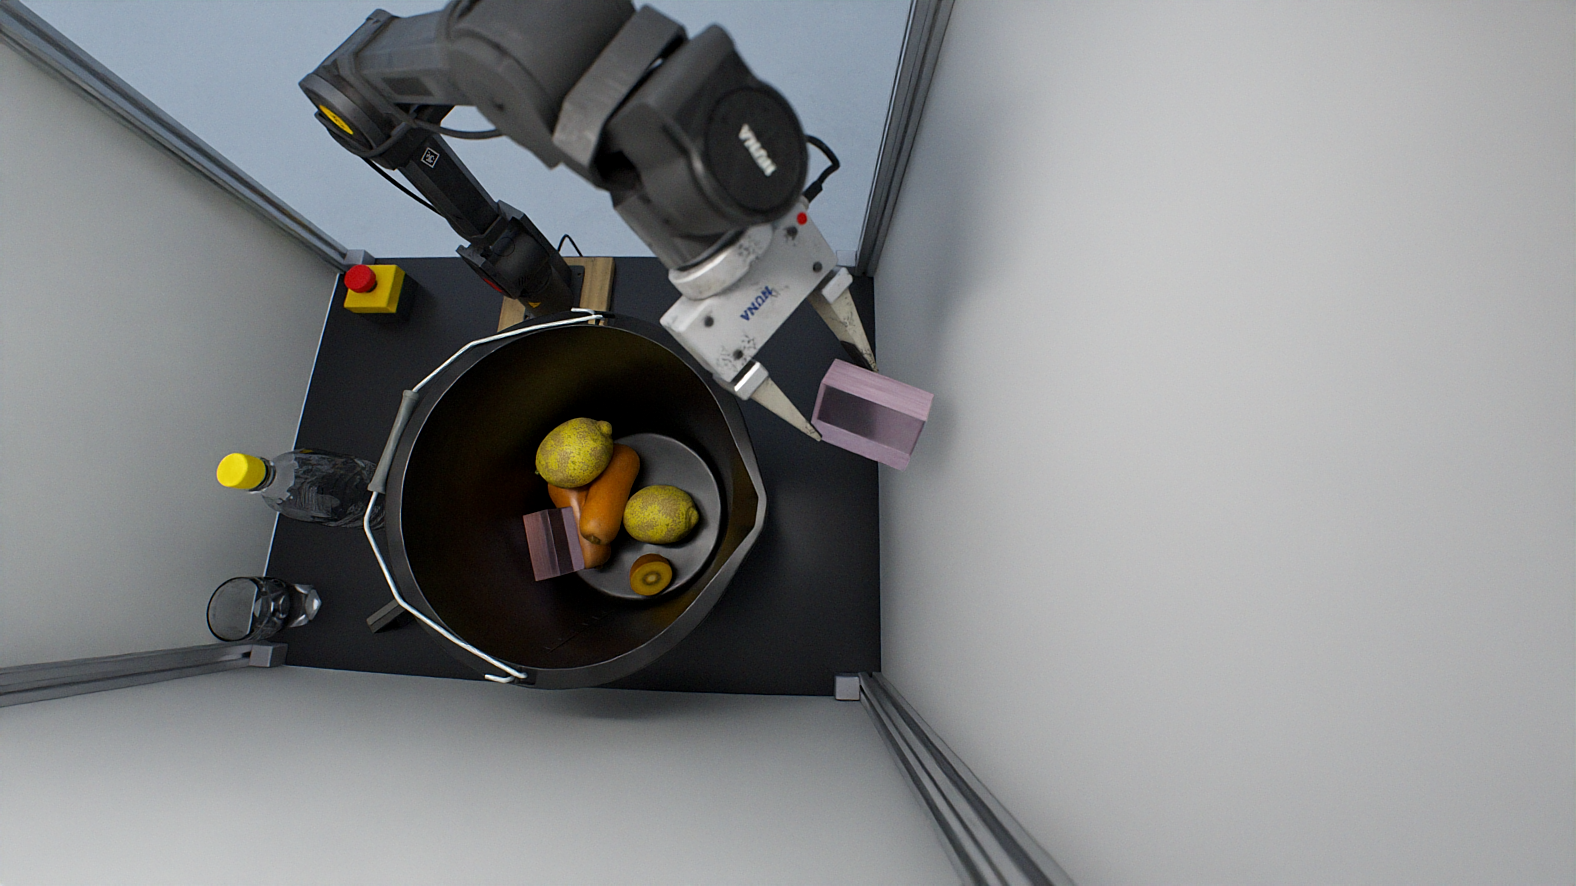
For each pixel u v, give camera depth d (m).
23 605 0.449
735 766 0.419
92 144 0.493
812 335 0.792
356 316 0.804
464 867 0.257
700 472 0.725
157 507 0.569
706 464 0.727
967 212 0.377
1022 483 0.280
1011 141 0.298
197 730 0.412
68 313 0.482
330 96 0.357
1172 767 0.158
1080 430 0.223
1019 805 0.264
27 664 0.450
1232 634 0.139
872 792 0.373
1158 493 0.173
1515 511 0.080
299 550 0.713
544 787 0.361
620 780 0.382
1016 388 0.290
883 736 0.485
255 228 0.679
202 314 0.616
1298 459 0.121
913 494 0.530
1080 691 0.215
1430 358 0.093
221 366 0.642
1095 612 0.207
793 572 0.707
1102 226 0.208
